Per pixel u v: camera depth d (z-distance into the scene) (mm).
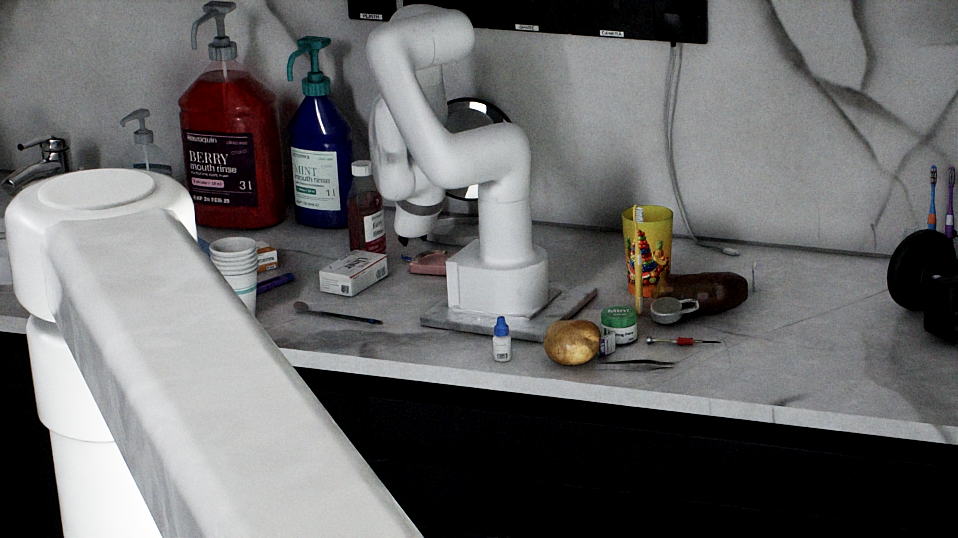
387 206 4138
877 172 3829
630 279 3745
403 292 3782
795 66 3801
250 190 4019
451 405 3561
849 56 3766
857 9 3731
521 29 3915
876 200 3849
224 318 858
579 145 3976
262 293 3790
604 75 3912
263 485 721
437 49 3587
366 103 4071
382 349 3573
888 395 3386
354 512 701
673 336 3597
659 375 3465
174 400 787
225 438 756
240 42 4101
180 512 747
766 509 3460
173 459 755
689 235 3978
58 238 957
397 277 3843
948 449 3362
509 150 3558
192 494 730
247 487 720
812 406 3356
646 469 3494
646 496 3512
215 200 4040
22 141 4325
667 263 3732
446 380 3517
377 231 3877
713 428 3468
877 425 3324
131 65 4188
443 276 3843
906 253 3608
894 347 3543
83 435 1010
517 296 3630
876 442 3393
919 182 3813
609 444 3496
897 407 3348
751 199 3917
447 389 3585
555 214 4042
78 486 1028
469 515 3663
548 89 3953
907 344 3552
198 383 801
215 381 802
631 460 3496
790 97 3825
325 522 695
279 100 4123
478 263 3638
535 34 3921
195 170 4029
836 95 3799
